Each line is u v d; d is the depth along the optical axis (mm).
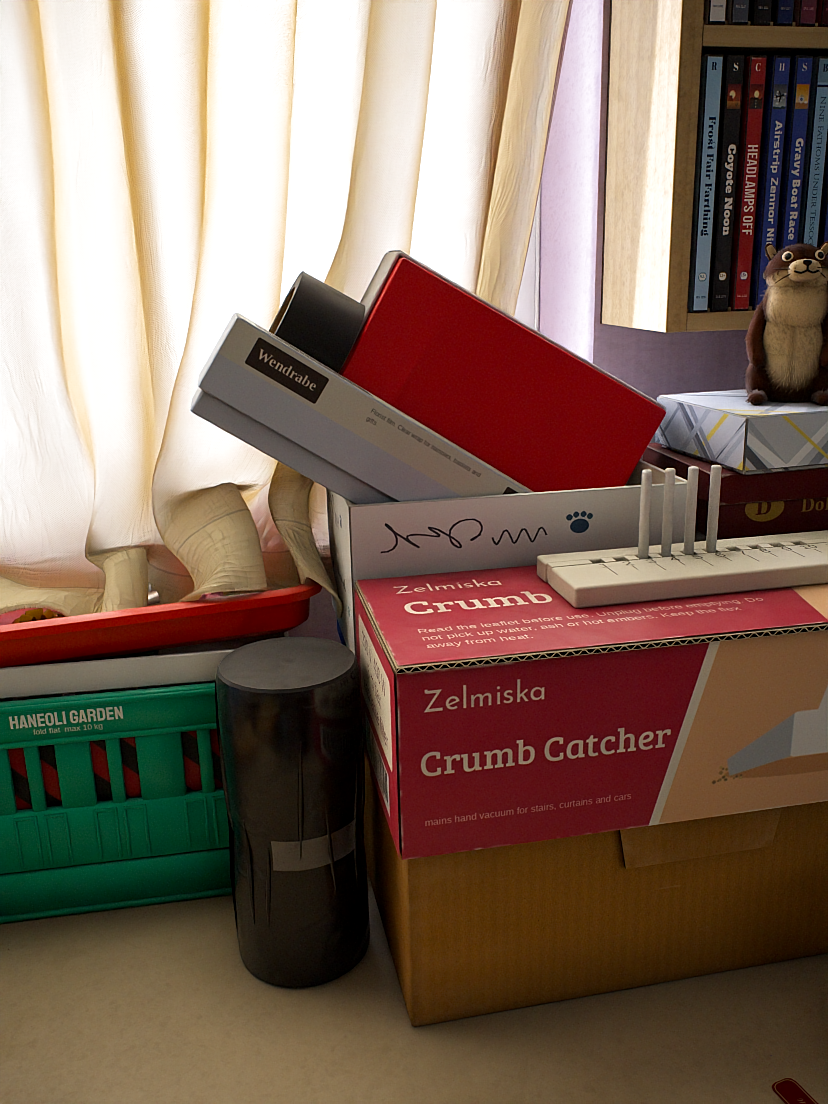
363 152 705
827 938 643
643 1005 607
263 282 721
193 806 698
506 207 752
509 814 544
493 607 584
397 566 650
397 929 614
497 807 541
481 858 569
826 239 793
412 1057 572
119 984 636
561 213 986
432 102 803
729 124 752
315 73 779
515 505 654
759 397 707
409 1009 594
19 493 764
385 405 625
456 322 687
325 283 739
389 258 693
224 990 628
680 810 567
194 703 675
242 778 593
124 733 670
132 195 722
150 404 768
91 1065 571
